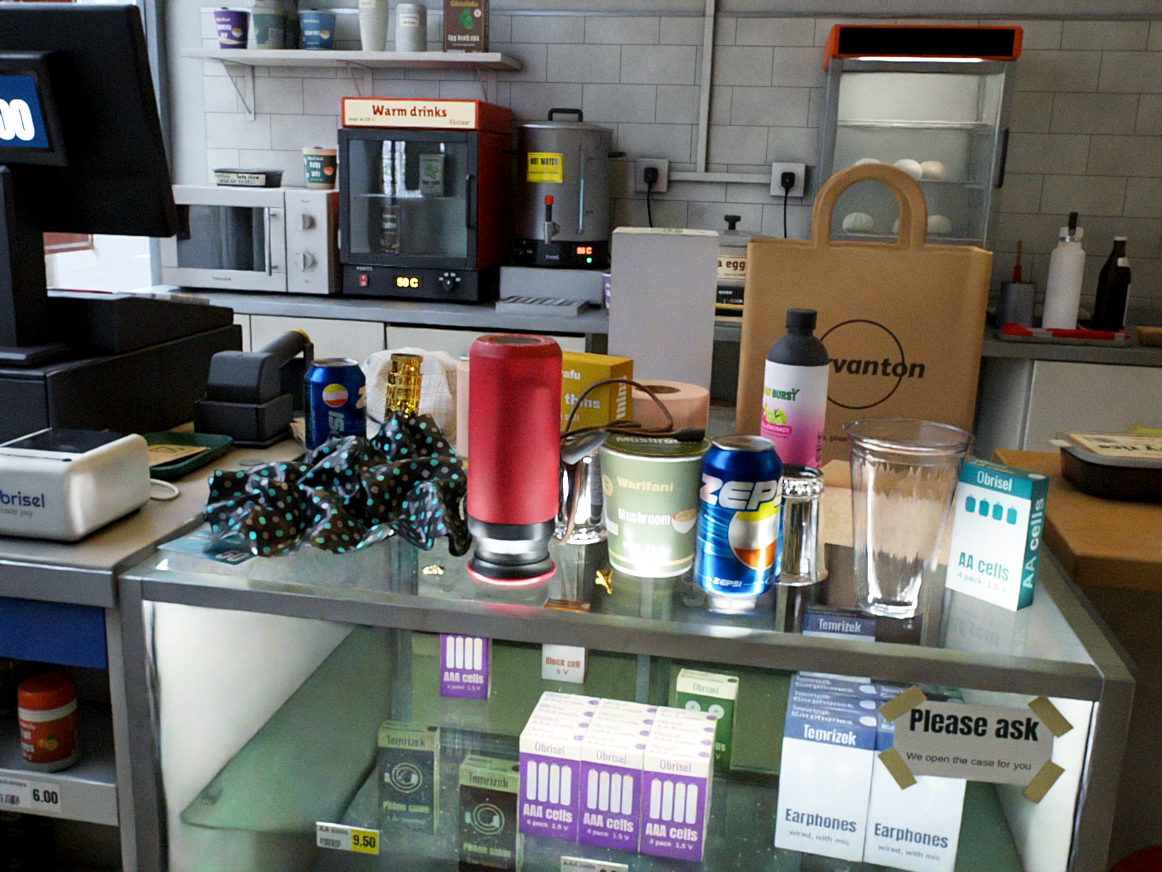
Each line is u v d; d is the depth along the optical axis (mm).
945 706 794
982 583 863
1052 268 2552
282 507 930
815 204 1251
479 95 3012
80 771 987
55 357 1158
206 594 875
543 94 2980
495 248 2899
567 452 860
